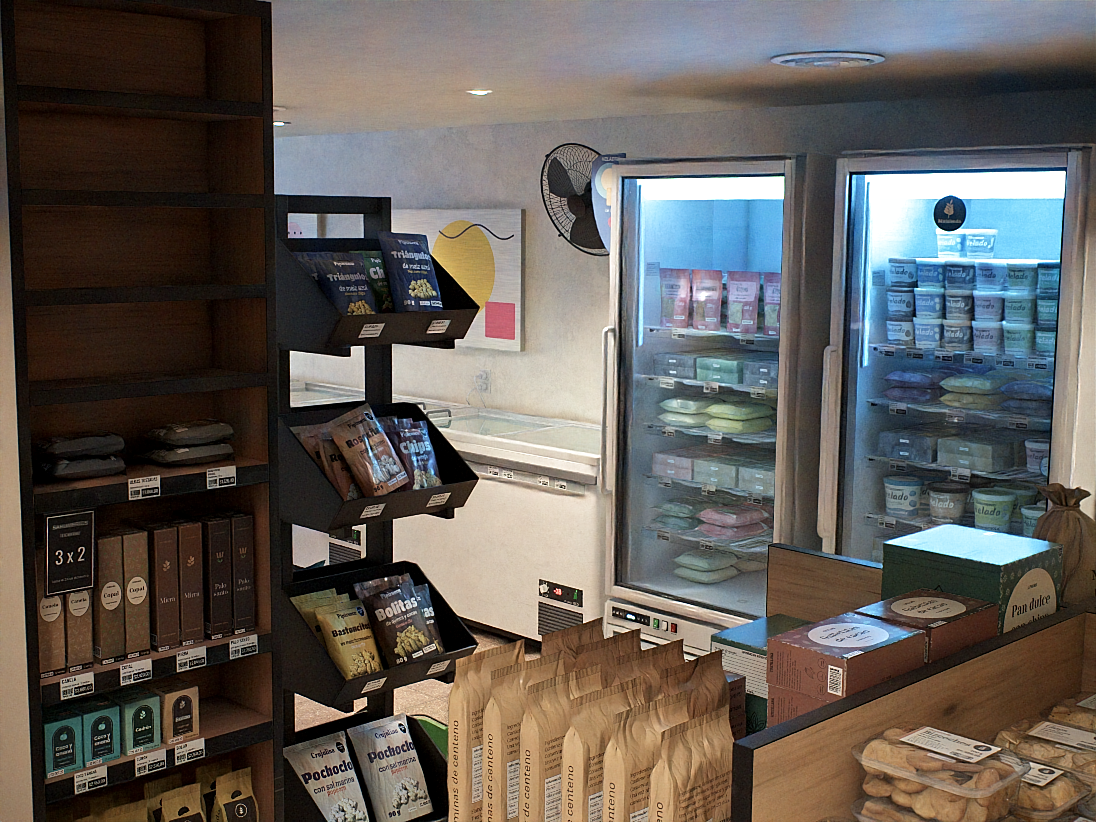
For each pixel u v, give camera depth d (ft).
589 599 18.368
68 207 8.610
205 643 8.918
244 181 8.964
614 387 17.005
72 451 8.271
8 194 7.661
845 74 14.310
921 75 14.335
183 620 8.828
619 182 16.667
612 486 17.170
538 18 10.551
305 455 10.856
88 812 9.117
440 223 23.272
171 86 9.009
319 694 11.000
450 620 11.914
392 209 24.137
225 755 9.744
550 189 20.143
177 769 9.551
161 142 9.000
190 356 9.302
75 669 8.341
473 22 10.798
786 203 14.980
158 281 9.084
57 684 8.149
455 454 11.681
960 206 13.591
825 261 15.422
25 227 8.434
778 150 18.482
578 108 18.975
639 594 17.004
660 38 11.635
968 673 5.595
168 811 8.938
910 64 13.356
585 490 18.244
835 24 10.716
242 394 9.195
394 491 11.453
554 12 10.238
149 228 9.002
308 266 10.914
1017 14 10.117
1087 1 9.500
